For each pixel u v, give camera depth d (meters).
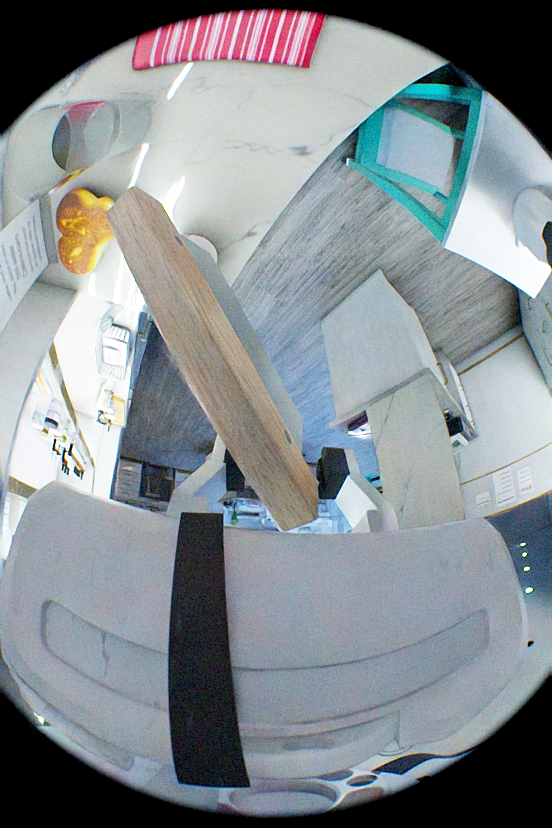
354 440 3.743
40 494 0.054
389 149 0.443
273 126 0.176
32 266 0.232
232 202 0.284
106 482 1.195
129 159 0.183
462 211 0.237
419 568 0.056
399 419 0.975
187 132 0.171
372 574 0.056
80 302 0.553
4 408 0.227
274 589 0.052
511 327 1.363
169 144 0.182
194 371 0.079
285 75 0.099
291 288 1.427
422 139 0.354
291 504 0.091
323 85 0.109
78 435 0.719
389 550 0.062
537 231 0.134
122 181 0.212
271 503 0.092
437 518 0.750
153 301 0.073
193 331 0.075
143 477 5.107
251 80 0.107
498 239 0.246
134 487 4.484
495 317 1.335
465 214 0.239
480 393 1.684
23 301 0.282
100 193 0.215
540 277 0.253
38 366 0.295
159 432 3.425
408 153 0.431
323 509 6.637
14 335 0.261
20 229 0.153
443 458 0.775
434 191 0.587
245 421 0.082
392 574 0.056
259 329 1.747
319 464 0.115
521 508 2.842
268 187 0.264
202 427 3.257
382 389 1.104
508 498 1.225
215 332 0.077
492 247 0.270
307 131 0.180
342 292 1.432
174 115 0.141
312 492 0.101
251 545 0.061
